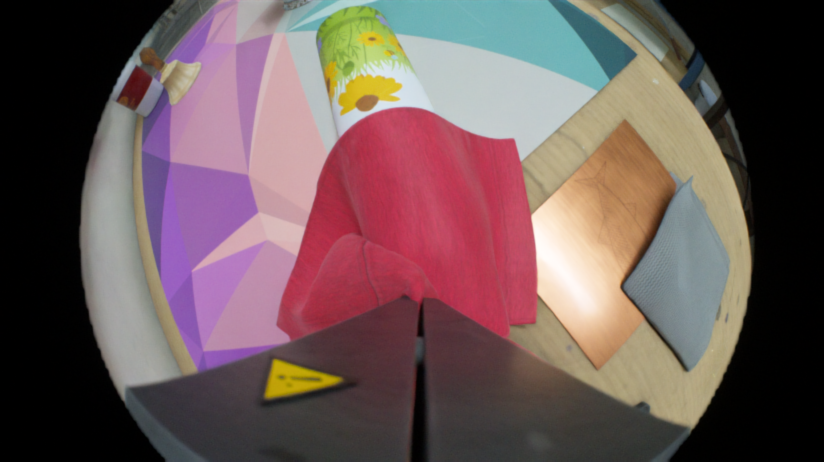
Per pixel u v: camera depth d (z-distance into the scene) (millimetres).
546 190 179
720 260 134
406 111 135
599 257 165
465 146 164
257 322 200
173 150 256
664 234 144
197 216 228
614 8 869
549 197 178
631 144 169
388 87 140
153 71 373
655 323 145
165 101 292
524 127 186
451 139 150
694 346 125
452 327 57
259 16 270
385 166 129
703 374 123
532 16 198
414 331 52
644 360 148
